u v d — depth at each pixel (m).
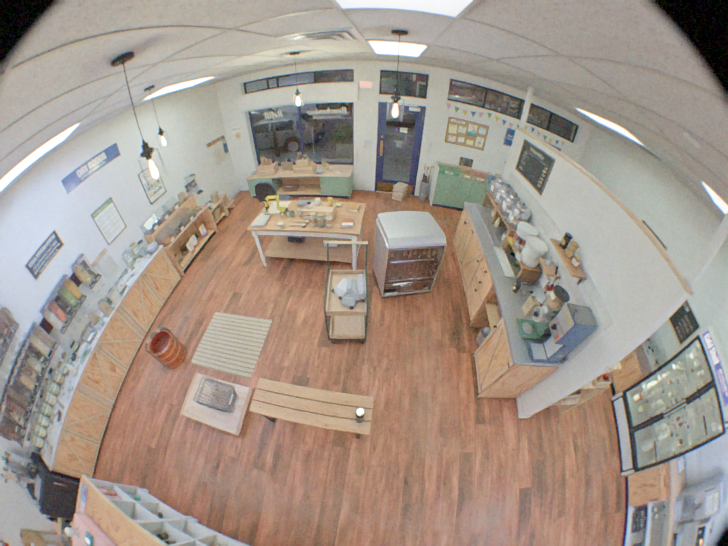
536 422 2.225
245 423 2.317
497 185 2.884
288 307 3.279
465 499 1.813
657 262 0.721
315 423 1.949
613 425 1.960
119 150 1.983
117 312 2.320
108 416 2.039
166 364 2.577
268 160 4.678
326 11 0.607
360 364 2.779
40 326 1.264
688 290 0.462
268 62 2.250
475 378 2.636
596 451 1.816
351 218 3.165
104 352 2.093
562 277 1.854
